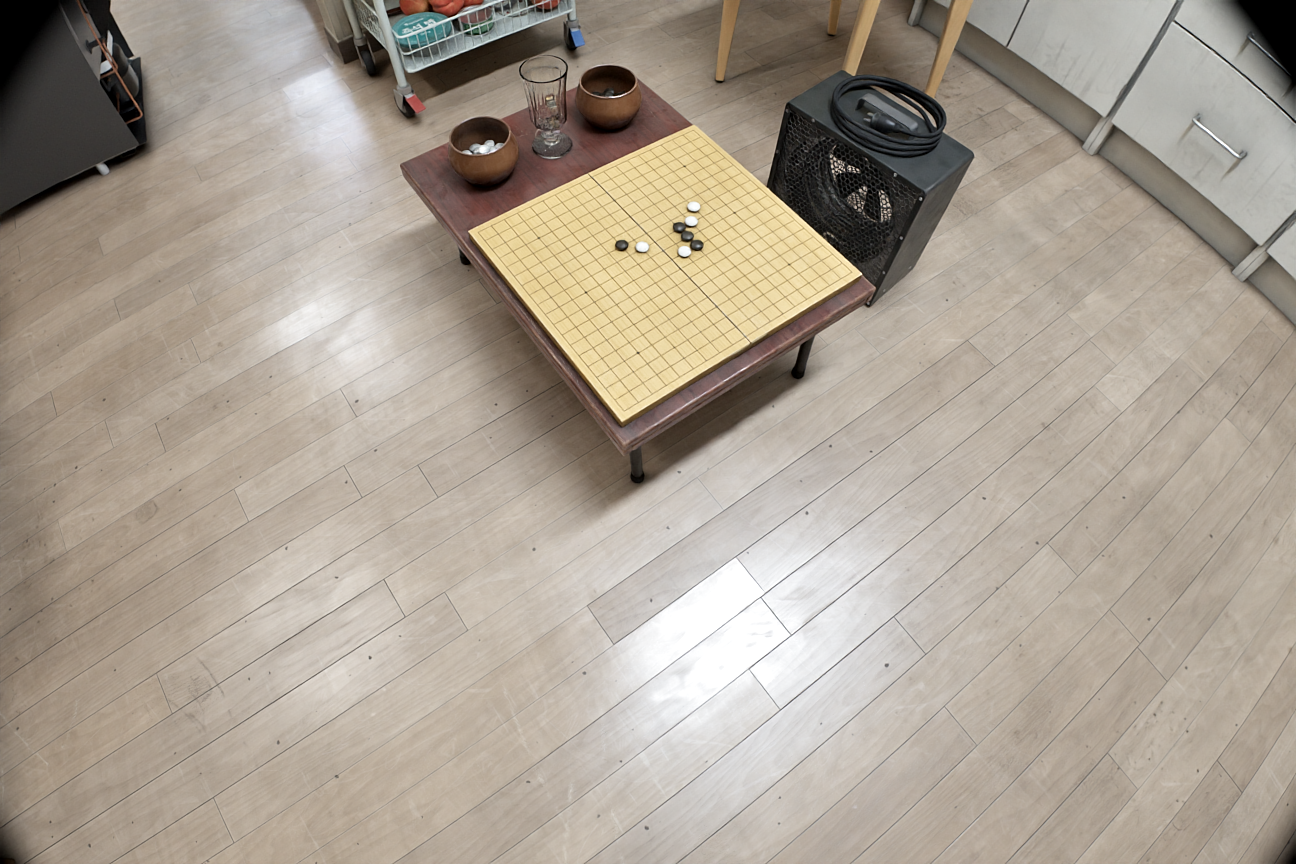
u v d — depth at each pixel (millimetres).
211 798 885
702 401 921
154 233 1348
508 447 1139
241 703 945
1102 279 1345
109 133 1358
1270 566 1070
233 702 945
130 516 1067
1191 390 1229
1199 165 1297
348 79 1576
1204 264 1384
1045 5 1381
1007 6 1460
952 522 1097
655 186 1053
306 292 1277
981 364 1237
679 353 915
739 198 1046
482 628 1006
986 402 1201
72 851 834
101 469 1103
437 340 1232
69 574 1018
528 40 1649
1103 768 928
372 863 861
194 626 992
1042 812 903
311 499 1089
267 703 947
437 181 1074
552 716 954
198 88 1575
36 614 986
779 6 1750
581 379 913
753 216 1030
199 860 848
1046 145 1531
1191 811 896
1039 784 920
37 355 1208
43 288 1284
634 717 956
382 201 1386
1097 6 1283
